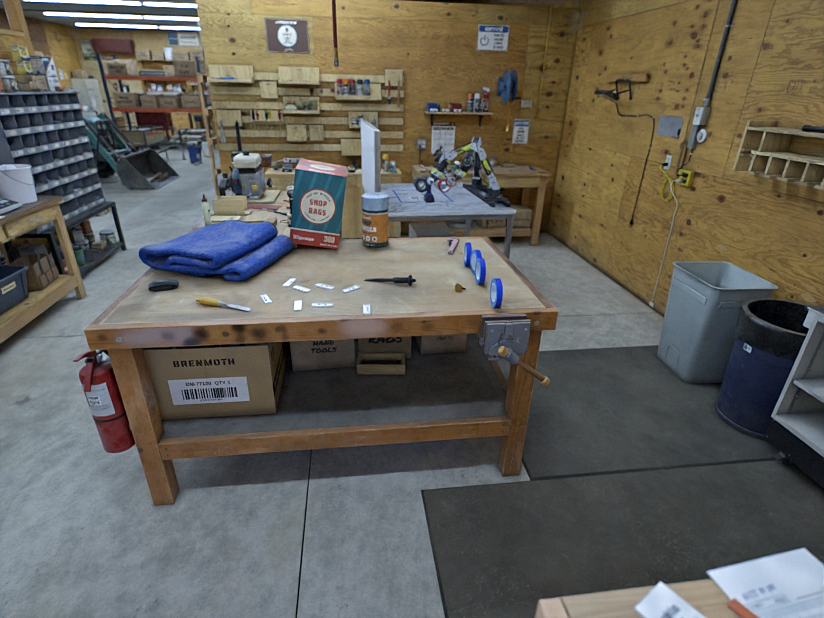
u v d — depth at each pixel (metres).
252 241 2.300
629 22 4.421
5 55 4.166
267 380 2.132
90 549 1.948
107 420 1.898
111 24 14.400
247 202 3.543
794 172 2.695
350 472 2.365
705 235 3.576
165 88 16.465
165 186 8.781
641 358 3.417
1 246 3.951
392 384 2.451
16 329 3.348
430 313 1.886
